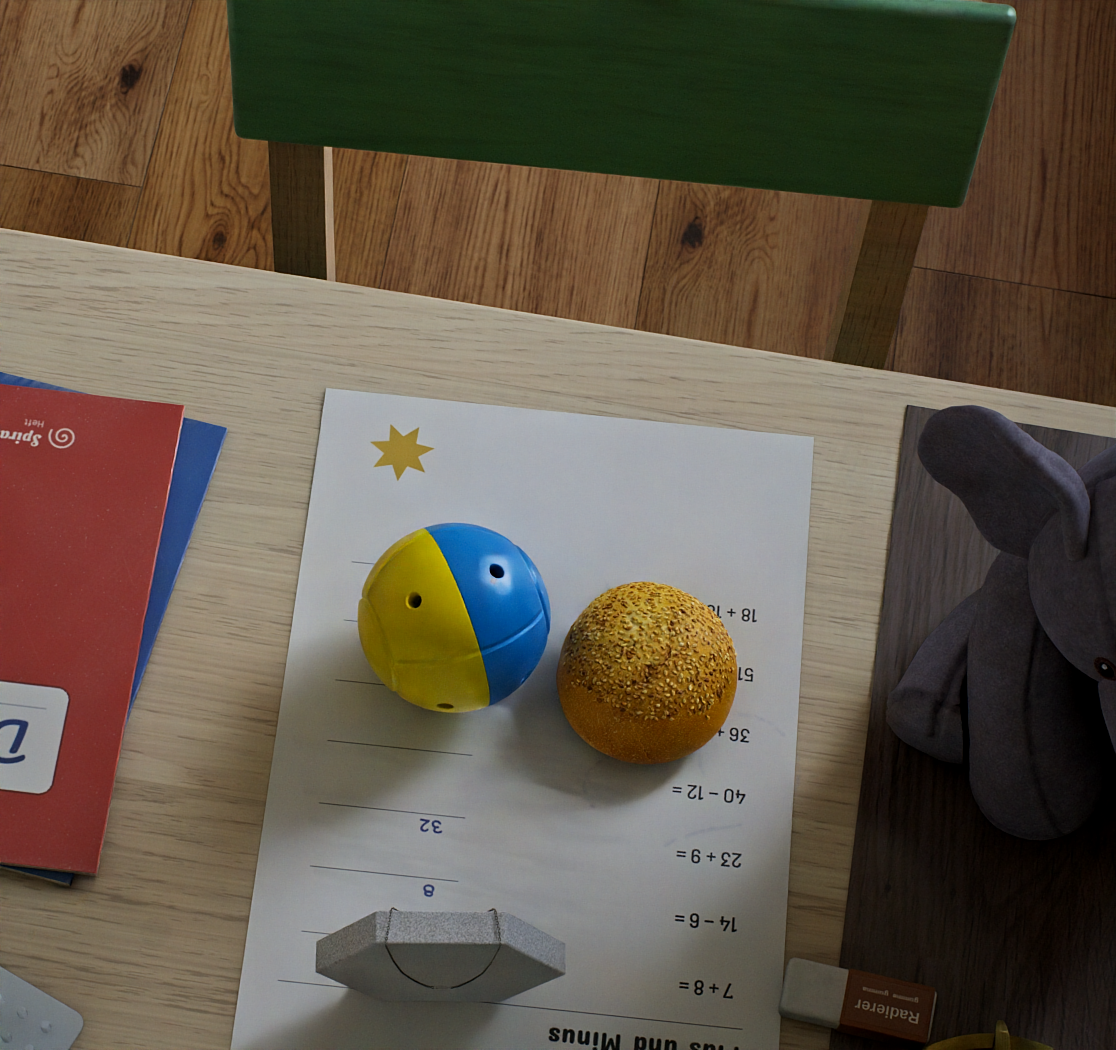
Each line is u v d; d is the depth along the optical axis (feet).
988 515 3.267
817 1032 3.419
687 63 4.096
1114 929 3.480
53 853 3.474
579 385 3.804
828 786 3.559
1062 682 3.354
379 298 3.857
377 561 3.495
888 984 3.399
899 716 3.494
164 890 3.481
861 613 3.665
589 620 3.552
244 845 3.508
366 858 3.502
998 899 3.494
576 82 4.155
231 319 3.838
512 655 3.424
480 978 3.318
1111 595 3.067
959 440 3.152
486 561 3.422
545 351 3.826
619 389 3.803
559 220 6.584
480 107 4.224
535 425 3.775
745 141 4.229
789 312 6.488
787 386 3.810
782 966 3.452
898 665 3.629
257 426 3.767
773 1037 3.413
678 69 4.109
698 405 3.794
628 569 3.684
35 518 3.674
